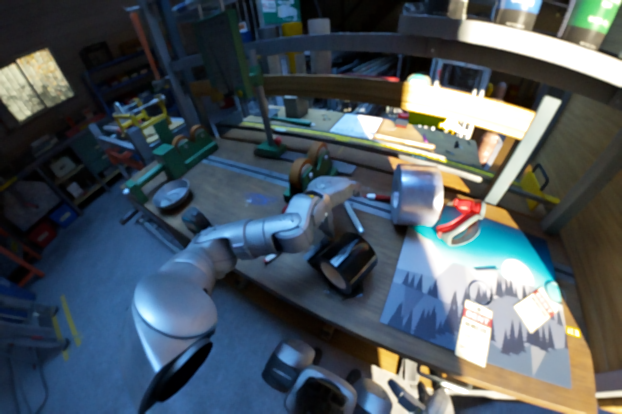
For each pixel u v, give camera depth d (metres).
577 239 0.378
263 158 0.731
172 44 0.645
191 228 0.495
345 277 0.315
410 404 0.315
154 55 2.560
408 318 0.327
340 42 0.398
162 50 0.631
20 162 1.474
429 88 0.411
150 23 0.542
